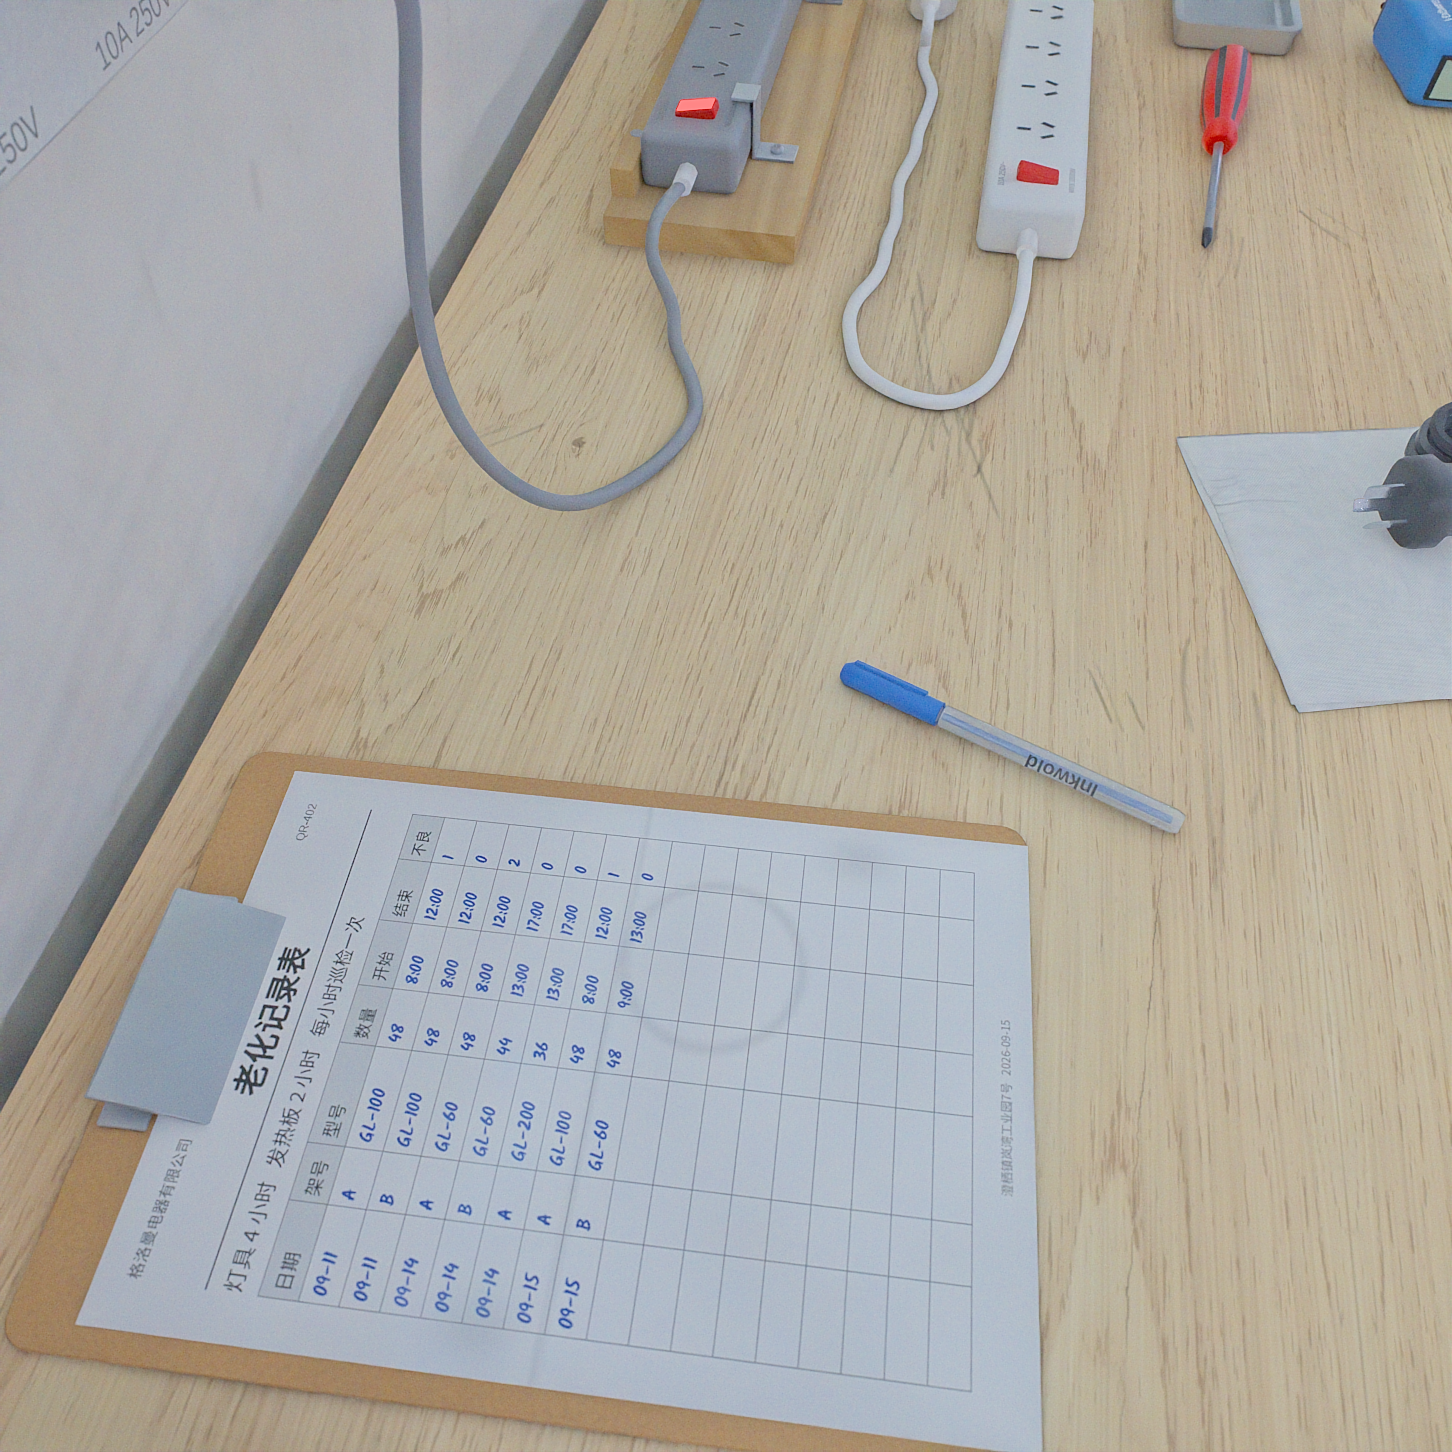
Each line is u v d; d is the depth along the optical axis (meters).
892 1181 0.417
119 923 0.478
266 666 0.553
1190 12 0.915
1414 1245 0.409
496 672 0.551
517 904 0.479
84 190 0.450
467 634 0.564
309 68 0.589
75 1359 0.388
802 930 0.472
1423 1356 0.389
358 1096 0.434
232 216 0.545
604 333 0.695
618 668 0.553
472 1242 0.406
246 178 0.551
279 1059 0.442
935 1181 0.417
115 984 0.463
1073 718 0.536
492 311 0.707
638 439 0.643
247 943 0.464
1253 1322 0.395
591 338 0.692
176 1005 0.444
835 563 0.591
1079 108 0.774
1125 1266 0.405
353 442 0.695
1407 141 0.816
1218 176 0.774
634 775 0.519
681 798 0.508
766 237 0.723
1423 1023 0.454
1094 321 0.702
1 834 0.459
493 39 0.806
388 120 0.677
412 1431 0.377
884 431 0.646
